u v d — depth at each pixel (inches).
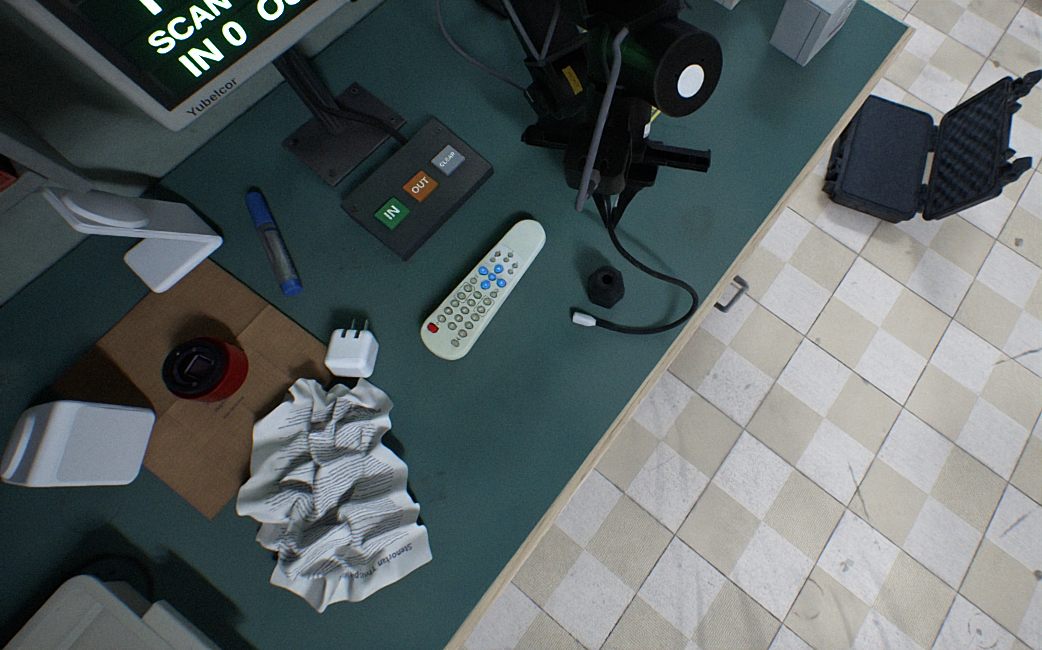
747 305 60.24
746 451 55.02
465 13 29.78
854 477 54.79
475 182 25.68
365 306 24.02
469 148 26.05
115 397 21.99
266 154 26.22
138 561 20.29
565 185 26.61
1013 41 75.49
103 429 19.86
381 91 27.79
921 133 65.65
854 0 28.33
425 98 27.81
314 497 20.53
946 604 51.42
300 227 25.08
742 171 27.46
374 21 29.24
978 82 72.70
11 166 14.42
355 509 21.07
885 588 51.57
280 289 24.06
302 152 26.11
